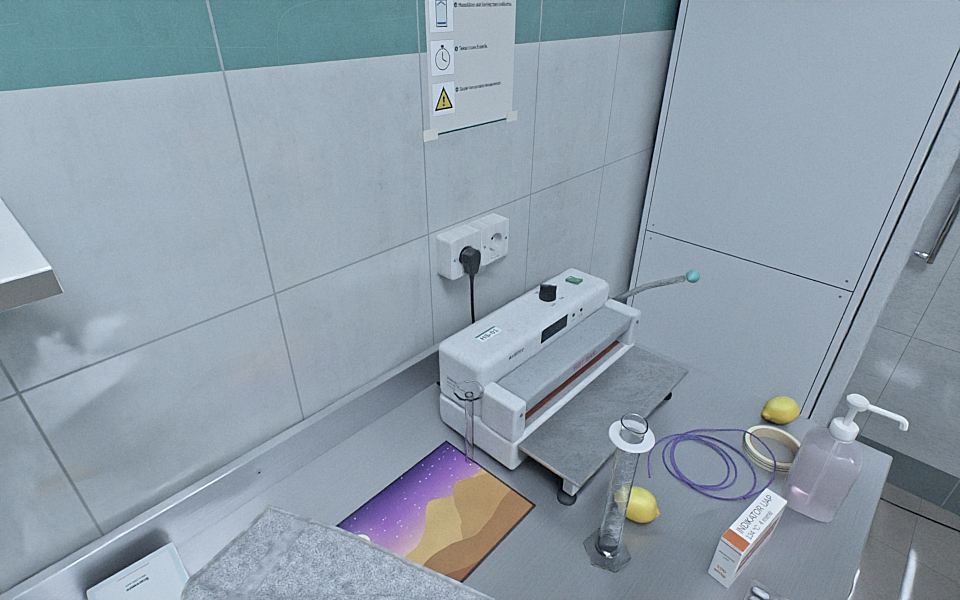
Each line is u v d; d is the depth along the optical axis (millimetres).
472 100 899
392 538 763
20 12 460
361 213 812
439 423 970
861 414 1913
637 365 1012
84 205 545
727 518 797
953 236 1545
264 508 803
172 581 663
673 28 1323
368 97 747
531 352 915
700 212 1399
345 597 667
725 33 1201
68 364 587
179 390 696
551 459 807
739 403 1022
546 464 800
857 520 796
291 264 753
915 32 982
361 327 899
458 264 969
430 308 1017
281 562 726
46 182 515
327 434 893
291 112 672
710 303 1477
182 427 719
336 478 859
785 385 1414
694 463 890
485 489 839
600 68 1149
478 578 714
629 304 1673
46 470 610
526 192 1112
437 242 957
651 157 1498
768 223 1290
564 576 717
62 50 489
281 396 826
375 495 828
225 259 678
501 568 726
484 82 904
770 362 1420
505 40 905
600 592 698
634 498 772
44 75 486
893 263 1144
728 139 1281
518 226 1135
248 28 599
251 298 725
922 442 1808
